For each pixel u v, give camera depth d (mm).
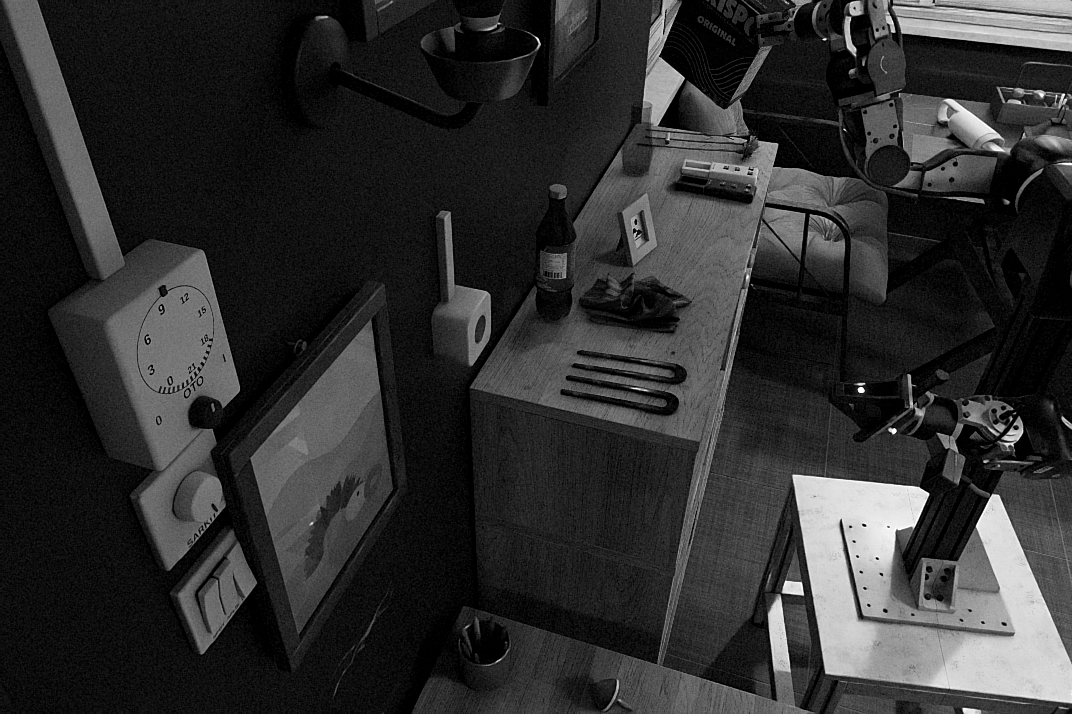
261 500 690
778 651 1733
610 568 1351
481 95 609
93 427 531
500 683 1267
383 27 734
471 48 603
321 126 685
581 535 1327
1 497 474
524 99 1206
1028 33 2781
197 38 546
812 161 3246
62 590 535
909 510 1607
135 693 629
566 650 1323
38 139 446
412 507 1118
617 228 1603
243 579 710
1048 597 2018
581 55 1362
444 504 1246
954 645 1373
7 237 442
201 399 552
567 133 1470
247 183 629
